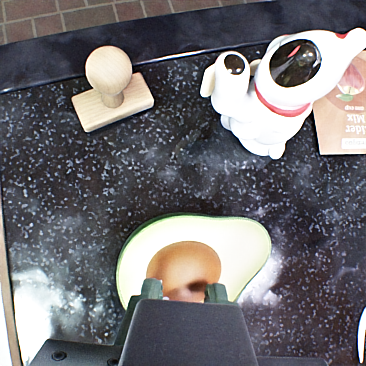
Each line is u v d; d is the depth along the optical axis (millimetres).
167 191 276
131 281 213
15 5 1305
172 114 291
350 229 290
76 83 286
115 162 276
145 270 215
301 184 292
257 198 285
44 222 259
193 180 281
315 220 287
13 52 285
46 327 243
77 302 250
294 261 277
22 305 244
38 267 251
